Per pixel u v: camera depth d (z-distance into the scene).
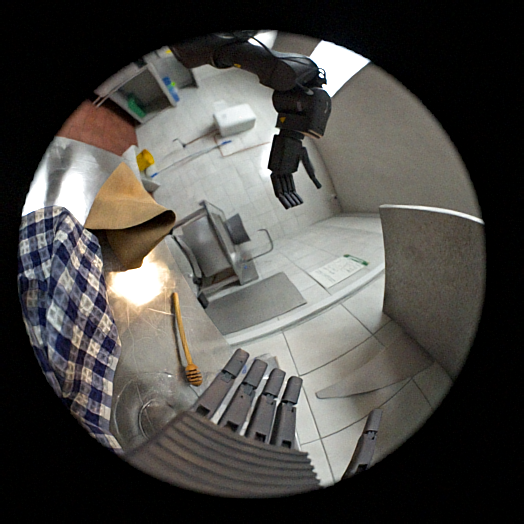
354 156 1.101
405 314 0.224
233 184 1.751
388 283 0.286
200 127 1.421
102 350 0.062
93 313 0.062
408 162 0.484
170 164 1.565
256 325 0.599
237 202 1.827
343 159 1.302
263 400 0.079
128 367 0.084
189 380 0.149
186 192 1.723
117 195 0.144
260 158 1.662
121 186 0.148
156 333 0.153
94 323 0.061
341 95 0.540
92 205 0.093
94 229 0.099
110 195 0.128
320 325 0.448
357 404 0.153
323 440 0.108
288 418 0.063
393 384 0.133
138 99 0.672
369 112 0.468
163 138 1.395
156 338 0.148
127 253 0.138
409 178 0.575
